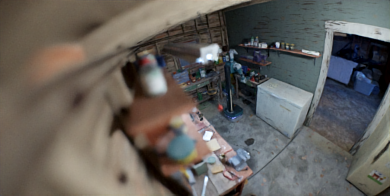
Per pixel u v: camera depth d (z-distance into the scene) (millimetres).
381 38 441
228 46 3755
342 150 1218
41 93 71
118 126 438
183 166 460
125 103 450
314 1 1137
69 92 126
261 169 1638
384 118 507
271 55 2434
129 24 357
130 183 310
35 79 65
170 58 3243
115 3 71
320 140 1622
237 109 2813
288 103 1781
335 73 2848
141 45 2719
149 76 428
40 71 125
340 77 2681
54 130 76
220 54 3848
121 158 348
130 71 771
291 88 2016
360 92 2015
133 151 482
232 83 3869
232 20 3107
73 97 129
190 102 377
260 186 1398
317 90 1639
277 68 2416
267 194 1255
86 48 317
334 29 1037
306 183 1140
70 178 70
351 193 608
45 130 64
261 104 2459
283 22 1836
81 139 201
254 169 1678
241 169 1002
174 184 799
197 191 903
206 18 3219
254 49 2853
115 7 248
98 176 114
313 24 1332
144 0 330
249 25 2652
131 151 458
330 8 966
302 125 2096
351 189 650
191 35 3240
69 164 78
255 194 1315
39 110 64
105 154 270
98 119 314
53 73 96
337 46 3917
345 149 1195
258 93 2443
